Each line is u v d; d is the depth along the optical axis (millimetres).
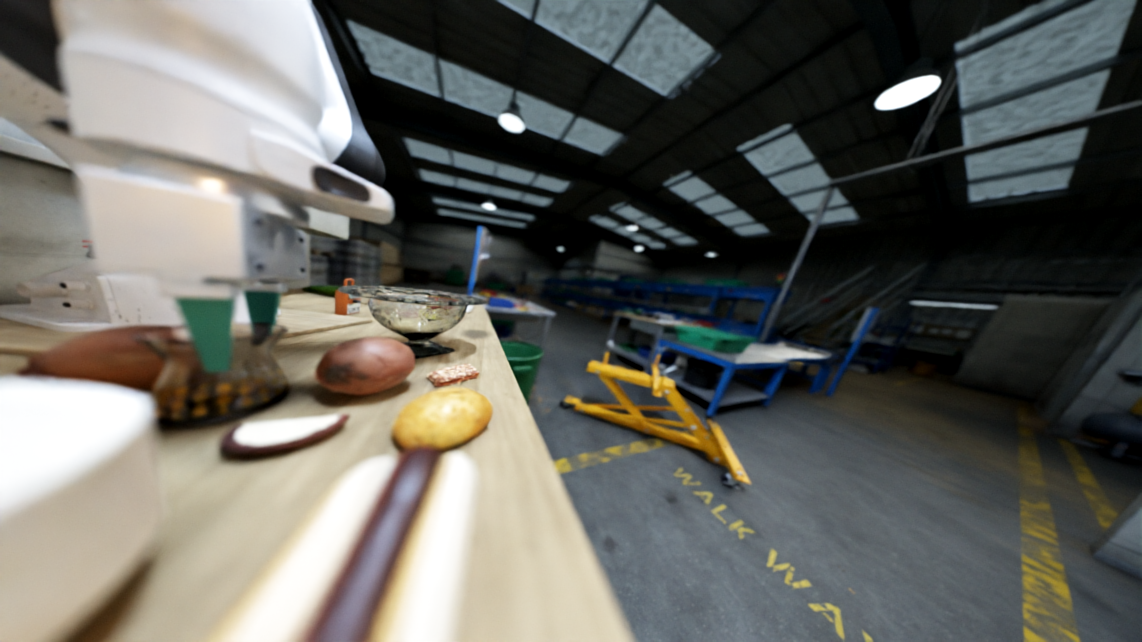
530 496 140
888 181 5482
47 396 65
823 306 8925
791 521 899
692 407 1799
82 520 59
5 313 253
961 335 6358
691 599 614
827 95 3973
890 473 1310
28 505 50
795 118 4493
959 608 684
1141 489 1541
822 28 3132
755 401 2122
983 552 886
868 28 2770
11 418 57
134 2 105
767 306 3122
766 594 649
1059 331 3847
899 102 2731
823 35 3214
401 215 13600
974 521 1038
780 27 3152
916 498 1134
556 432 1241
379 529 85
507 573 102
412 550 83
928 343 6796
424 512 97
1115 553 912
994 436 2117
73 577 59
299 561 72
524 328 3979
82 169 99
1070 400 2394
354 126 244
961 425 2284
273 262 161
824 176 5804
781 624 590
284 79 140
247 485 123
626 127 5342
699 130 5133
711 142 5524
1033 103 3474
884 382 3842
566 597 97
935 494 1185
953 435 1999
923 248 7126
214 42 119
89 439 61
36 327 243
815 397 2499
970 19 2807
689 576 666
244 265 131
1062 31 2754
